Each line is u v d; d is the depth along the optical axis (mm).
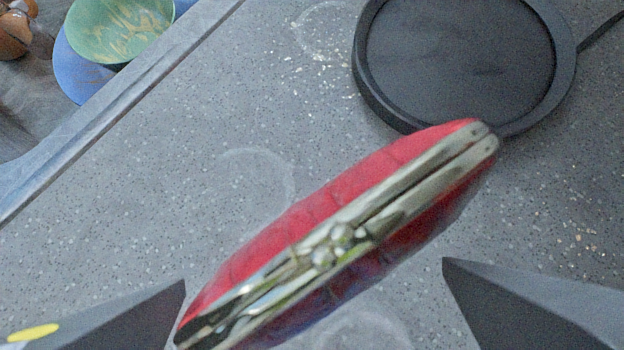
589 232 247
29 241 263
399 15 299
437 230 82
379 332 232
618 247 243
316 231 67
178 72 309
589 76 289
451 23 293
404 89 275
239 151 281
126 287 249
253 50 314
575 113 278
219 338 70
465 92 271
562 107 281
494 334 72
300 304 73
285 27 321
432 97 271
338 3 327
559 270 240
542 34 284
